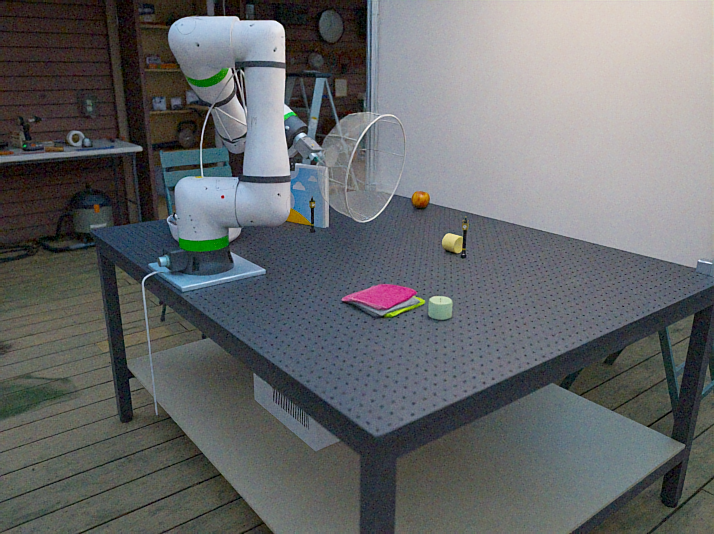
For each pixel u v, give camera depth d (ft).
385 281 5.443
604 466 5.710
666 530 6.003
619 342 4.642
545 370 4.029
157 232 6.992
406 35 8.289
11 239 15.564
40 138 15.414
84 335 10.255
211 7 17.577
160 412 7.998
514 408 6.668
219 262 5.489
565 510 5.144
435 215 7.827
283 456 5.838
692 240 5.806
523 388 3.981
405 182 8.855
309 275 5.590
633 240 6.272
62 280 12.842
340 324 4.559
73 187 16.180
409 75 8.385
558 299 5.040
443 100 7.977
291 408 6.141
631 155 6.122
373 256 6.150
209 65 5.149
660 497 6.461
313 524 4.977
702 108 5.520
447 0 7.615
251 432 6.216
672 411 7.385
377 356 4.045
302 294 5.128
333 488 5.400
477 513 5.106
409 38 8.255
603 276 5.592
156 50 20.709
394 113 8.767
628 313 4.761
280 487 5.411
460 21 7.515
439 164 8.249
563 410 6.633
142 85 15.211
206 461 7.019
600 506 5.192
